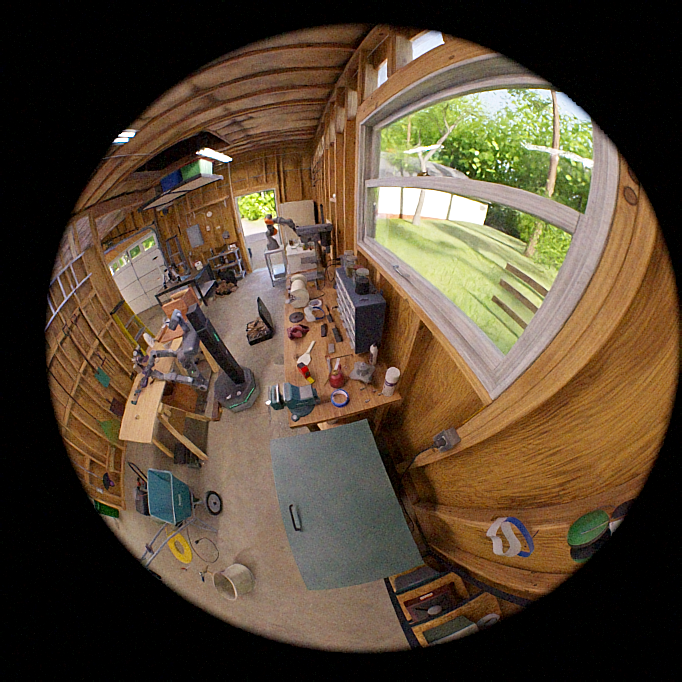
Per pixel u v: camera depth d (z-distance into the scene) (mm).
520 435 351
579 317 154
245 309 2979
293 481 628
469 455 573
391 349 1224
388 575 314
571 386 216
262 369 2078
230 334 2500
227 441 1388
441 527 788
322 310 1486
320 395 959
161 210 1841
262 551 676
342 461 717
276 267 4326
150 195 881
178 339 1338
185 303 1455
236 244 3596
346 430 828
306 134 1923
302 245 2869
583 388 186
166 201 1355
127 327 1410
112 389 896
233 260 3649
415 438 1083
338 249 1898
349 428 836
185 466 1050
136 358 825
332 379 948
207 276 3482
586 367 182
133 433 562
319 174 2272
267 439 1483
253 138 1516
